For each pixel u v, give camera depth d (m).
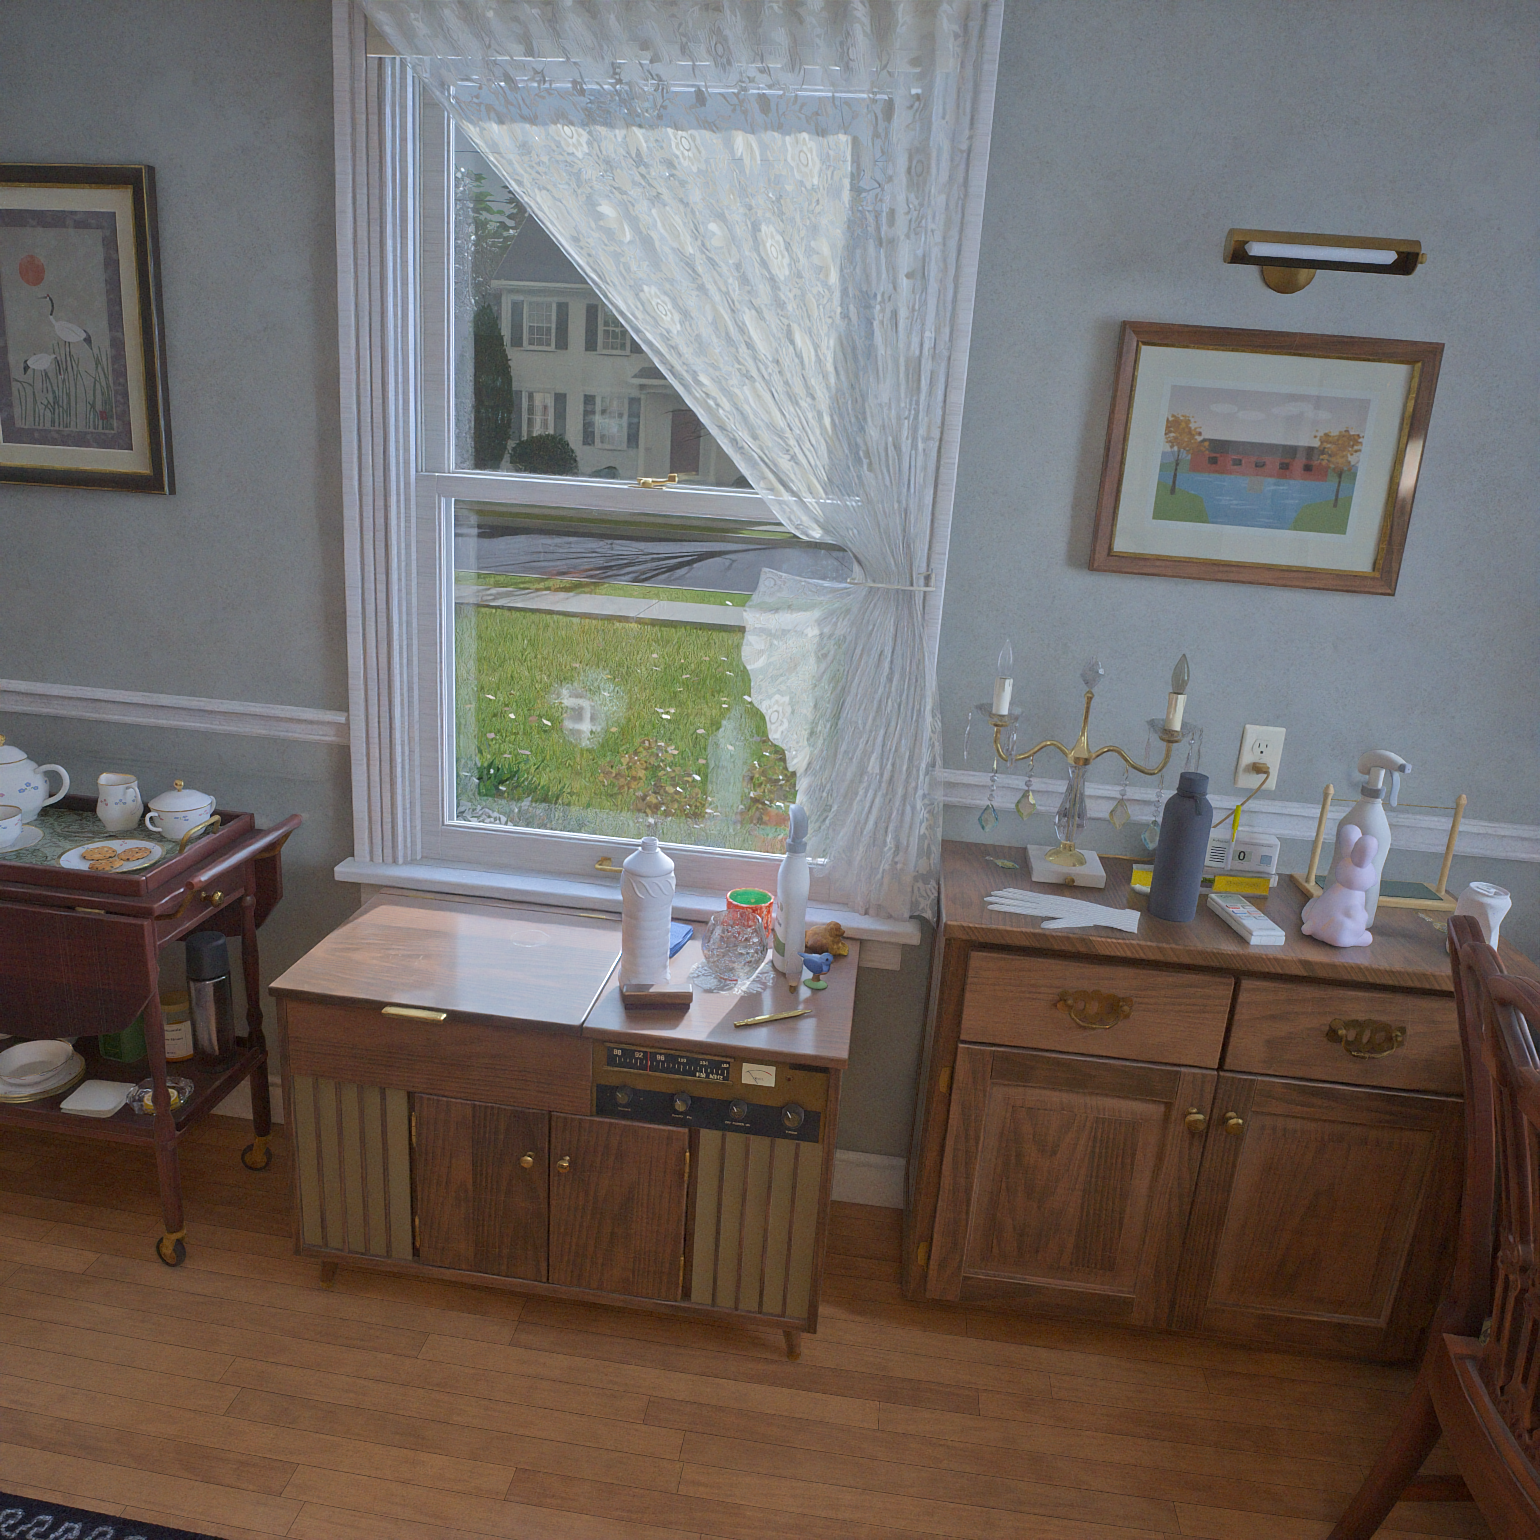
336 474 2.081
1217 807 2.028
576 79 1.751
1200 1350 1.997
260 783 2.265
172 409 2.086
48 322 2.055
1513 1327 1.301
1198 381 1.851
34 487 2.159
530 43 1.736
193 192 1.977
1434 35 1.691
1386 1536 1.652
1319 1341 1.883
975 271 1.839
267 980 2.385
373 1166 1.893
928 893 2.021
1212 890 1.916
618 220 1.787
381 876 2.214
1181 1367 1.956
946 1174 1.883
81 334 2.054
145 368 2.047
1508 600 1.892
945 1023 1.834
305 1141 1.897
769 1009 1.843
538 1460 1.700
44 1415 1.703
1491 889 1.696
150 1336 1.869
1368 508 1.870
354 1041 1.820
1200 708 2.003
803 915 1.949
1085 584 1.971
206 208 1.982
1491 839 1.989
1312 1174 1.806
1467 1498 1.552
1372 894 1.790
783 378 1.818
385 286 1.966
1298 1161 1.803
